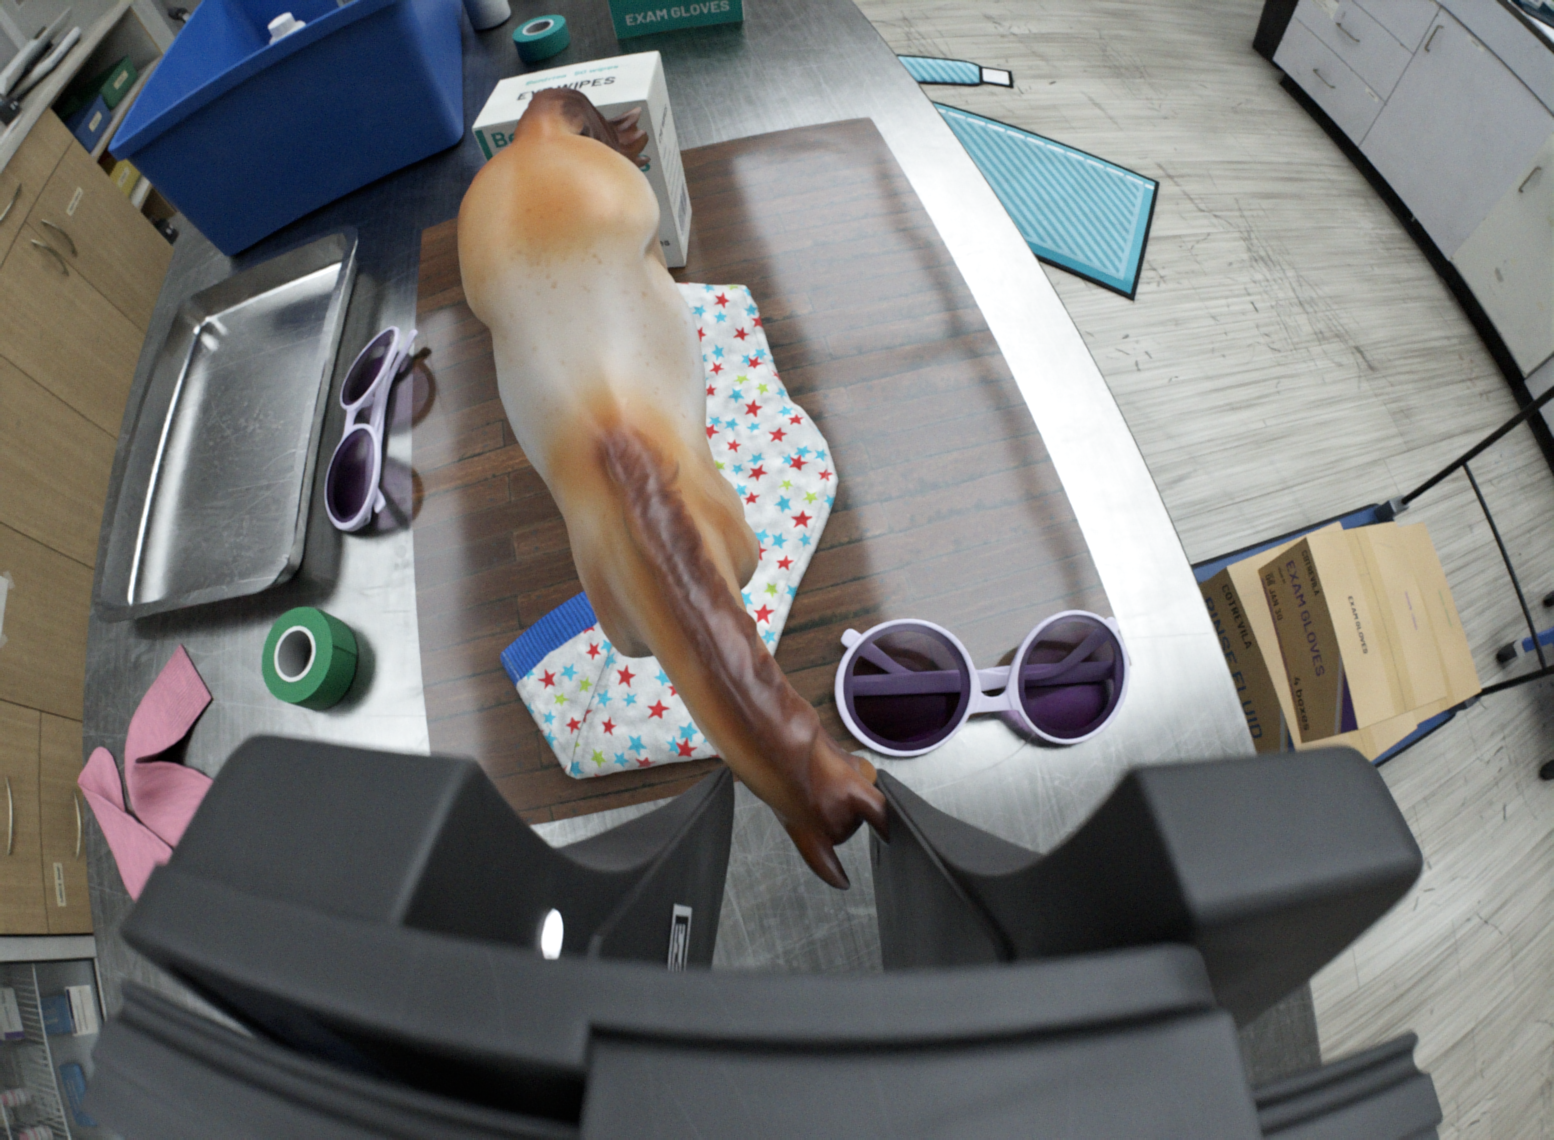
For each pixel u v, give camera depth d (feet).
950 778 1.031
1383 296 4.817
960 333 1.293
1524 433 4.244
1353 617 2.314
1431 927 3.083
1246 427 4.424
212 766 1.105
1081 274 4.924
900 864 0.339
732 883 1.001
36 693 3.320
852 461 1.214
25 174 3.201
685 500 0.445
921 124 1.531
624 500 0.427
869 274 1.355
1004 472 1.188
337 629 1.121
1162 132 5.597
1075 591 1.109
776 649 1.113
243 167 1.365
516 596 1.174
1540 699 3.457
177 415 1.418
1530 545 3.886
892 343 1.293
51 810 3.186
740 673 0.371
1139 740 1.023
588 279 0.449
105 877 1.029
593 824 1.043
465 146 1.644
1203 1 6.788
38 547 3.564
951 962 0.229
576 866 0.178
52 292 3.738
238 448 1.352
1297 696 2.586
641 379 0.471
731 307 1.269
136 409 1.456
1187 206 5.210
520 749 1.085
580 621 1.128
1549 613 3.669
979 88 5.868
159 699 1.152
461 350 1.370
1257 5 6.870
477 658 1.141
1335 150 5.580
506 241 0.439
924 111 1.550
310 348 1.429
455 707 1.115
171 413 1.411
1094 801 0.998
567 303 0.450
